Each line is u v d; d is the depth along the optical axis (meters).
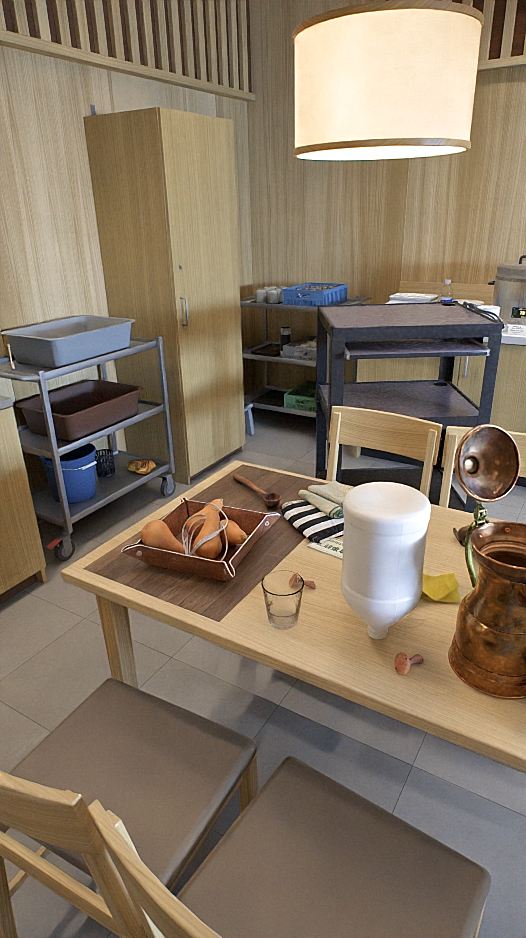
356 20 0.845
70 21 2.693
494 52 3.165
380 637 1.134
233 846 1.057
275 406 4.158
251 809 1.121
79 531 2.987
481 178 3.422
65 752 1.249
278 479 1.811
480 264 3.592
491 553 1.029
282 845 1.056
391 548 0.988
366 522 0.982
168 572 1.363
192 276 3.086
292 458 3.781
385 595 1.028
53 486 2.870
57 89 2.750
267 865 1.025
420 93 0.871
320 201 3.966
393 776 1.669
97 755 1.240
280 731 1.821
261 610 1.228
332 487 1.695
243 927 0.938
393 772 1.680
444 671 1.056
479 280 3.628
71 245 2.988
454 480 3.426
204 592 1.289
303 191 4.002
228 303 3.409
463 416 2.427
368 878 1.001
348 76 0.877
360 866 1.020
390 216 3.765
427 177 3.570
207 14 3.418
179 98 3.436
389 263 3.876
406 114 0.880
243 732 1.821
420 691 1.014
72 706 1.933
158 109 2.667
